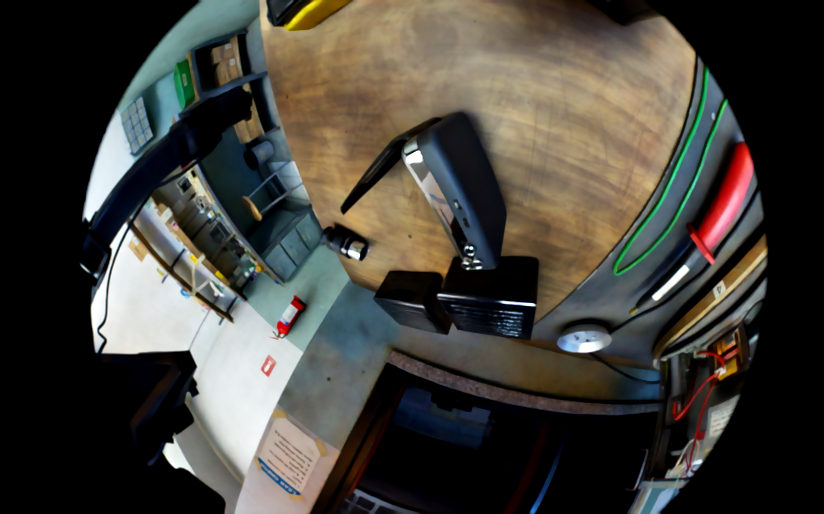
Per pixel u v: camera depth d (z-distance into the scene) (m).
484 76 0.099
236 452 0.668
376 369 0.395
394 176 0.208
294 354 1.463
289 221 1.812
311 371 0.380
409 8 0.062
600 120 0.081
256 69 0.689
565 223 0.164
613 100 0.062
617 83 0.050
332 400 0.343
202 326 1.208
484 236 0.124
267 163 1.639
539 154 0.130
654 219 0.098
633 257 0.138
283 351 1.467
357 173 0.223
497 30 0.064
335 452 0.265
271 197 1.863
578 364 0.366
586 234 0.160
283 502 0.130
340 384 0.368
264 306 1.744
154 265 0.588
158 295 0.638
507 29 0.061
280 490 0.155
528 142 0.127
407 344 0.432
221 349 1.347
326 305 1.790
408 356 0.416
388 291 0.340
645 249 0.123
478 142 0.138
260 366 1.336
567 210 0.154
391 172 0.205
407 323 0.379
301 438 0.270
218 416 0.850
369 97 0.140
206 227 1.159
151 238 0.524
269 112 1.070
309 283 1.943
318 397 0.343
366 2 0.057
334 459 0.253
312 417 0.310
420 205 0.228
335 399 0.345
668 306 0.137
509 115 0.116
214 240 1.213
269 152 1.395
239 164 1.317
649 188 0.088
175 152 0.078
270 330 1.582
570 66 0.063
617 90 0.054
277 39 0.079
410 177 0.202
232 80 0.599
